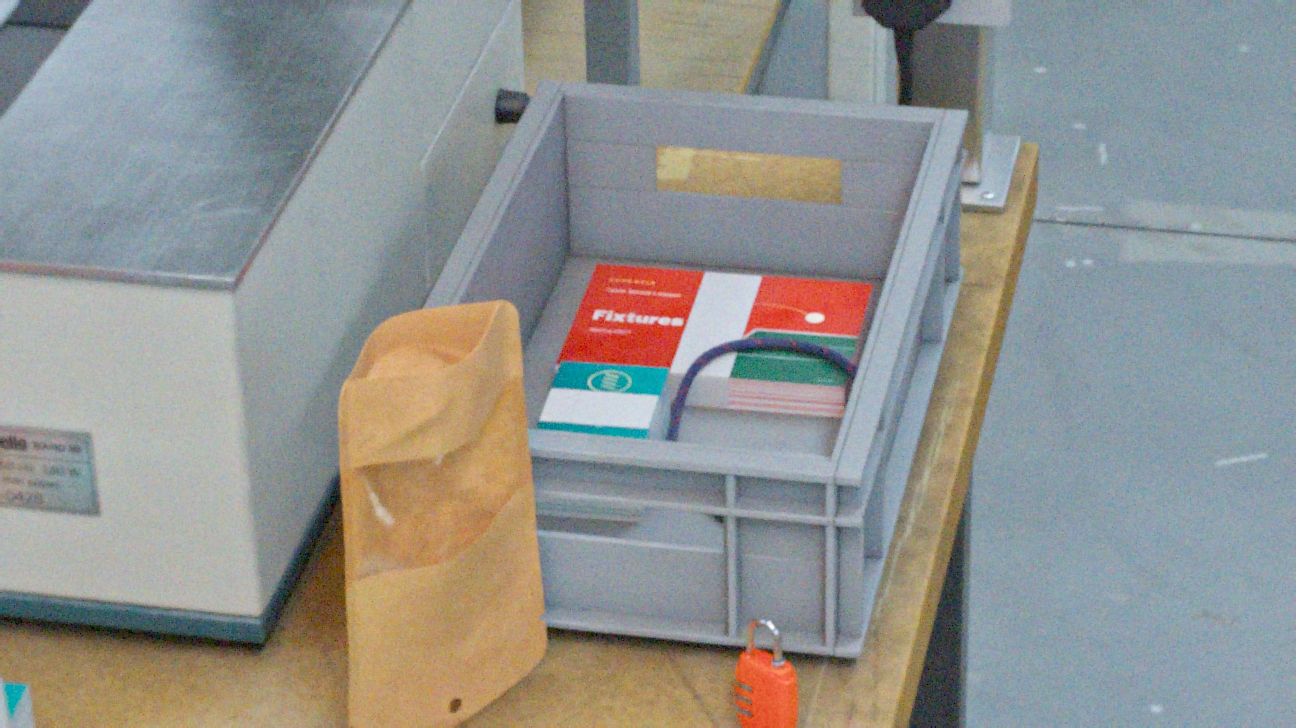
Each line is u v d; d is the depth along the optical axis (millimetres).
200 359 1612
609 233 1988
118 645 1714
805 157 2118
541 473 1670
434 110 1909
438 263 1945
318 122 1707
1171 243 3818
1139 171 3955
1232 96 4104
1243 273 3762
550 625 1698
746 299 1919
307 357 1716
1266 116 4060
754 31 3766
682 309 1912
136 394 1629
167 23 1801
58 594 1696
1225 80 4138
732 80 3671
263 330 1643
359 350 1805
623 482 1664
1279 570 3300
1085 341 3651
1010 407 3548
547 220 1939
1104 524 3370
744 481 1651
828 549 1647
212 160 1676
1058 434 3504
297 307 1693
